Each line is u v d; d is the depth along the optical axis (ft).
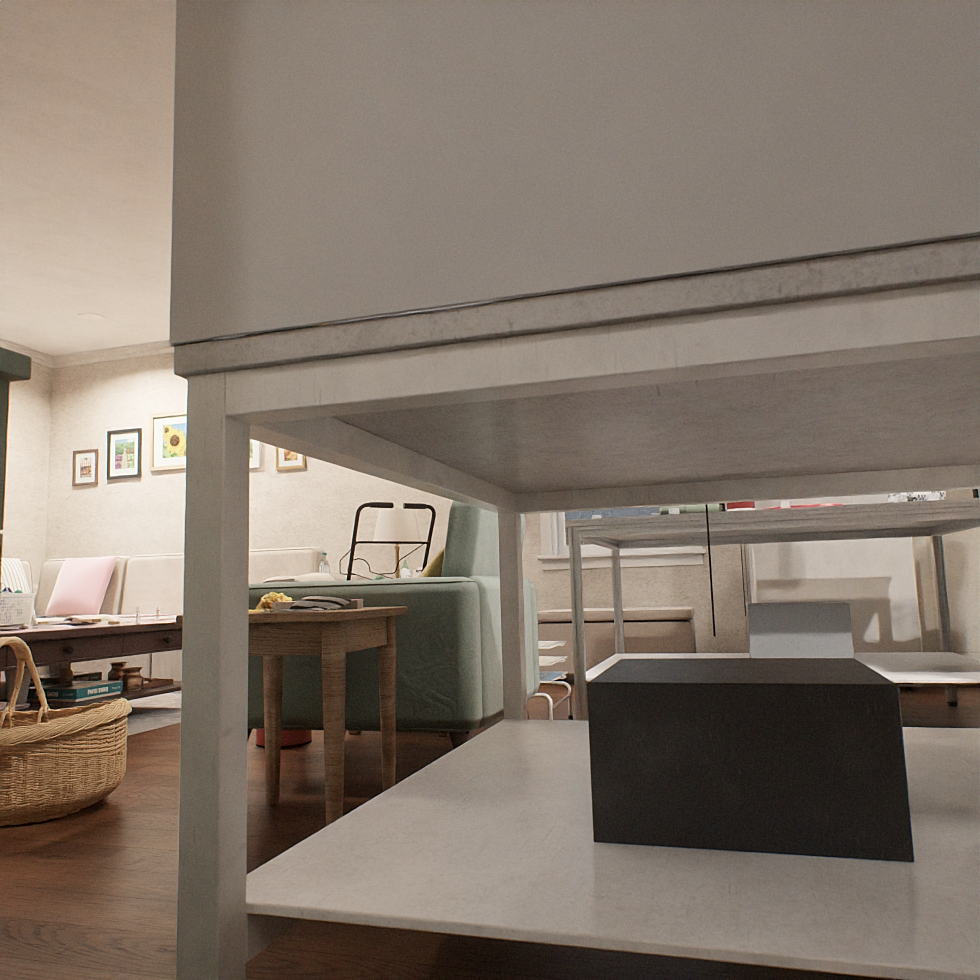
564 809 3.779
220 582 2.725
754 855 3.067
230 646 2.745
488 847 3.252
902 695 12.444
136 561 18.666
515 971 3.811
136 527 20.518
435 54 2.644
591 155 2.445
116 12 9.085
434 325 2.559
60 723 6.674
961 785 4.009
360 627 6.264
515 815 3.702
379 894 2.778
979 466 5.673
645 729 3.267
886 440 4.604
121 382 21.160
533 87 2.527
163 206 13.600
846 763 3.039
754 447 4.714
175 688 12.400
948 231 2.127
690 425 4.008
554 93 2.503
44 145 11.686
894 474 5.828
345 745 9.630
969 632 13.091
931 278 2.145
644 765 3.253
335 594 7.401
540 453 4.712
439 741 9.716
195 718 2.696
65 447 21.465
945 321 2.154
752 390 3.315
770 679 3.276
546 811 3.753
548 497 6.567
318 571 17.352
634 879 2.851
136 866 5.468
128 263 15.860
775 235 2.258
